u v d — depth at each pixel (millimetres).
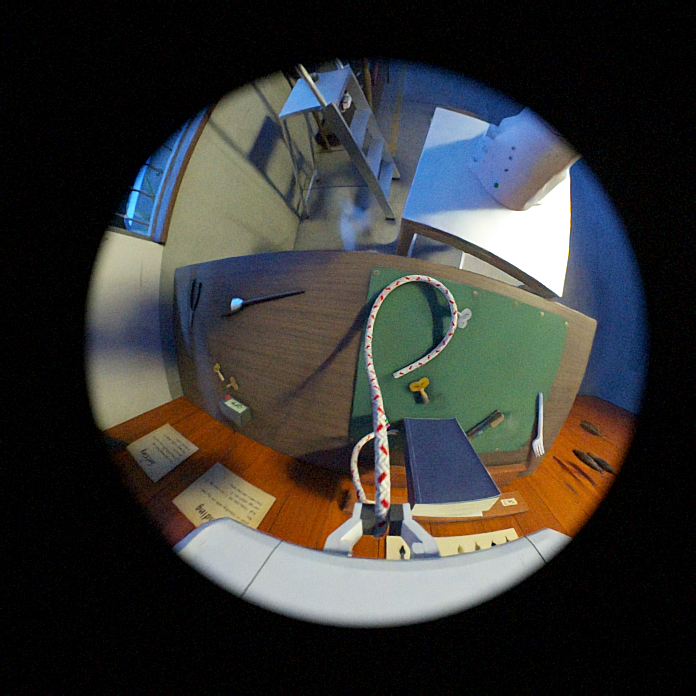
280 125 472
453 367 271
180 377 402
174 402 384
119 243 154
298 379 316
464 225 215
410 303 265
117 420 181
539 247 195
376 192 729
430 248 721
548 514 169
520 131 81
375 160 599
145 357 289
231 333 325
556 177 100
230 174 404
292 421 338
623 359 766
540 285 216
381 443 104
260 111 329
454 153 185
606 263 683
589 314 826
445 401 283
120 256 167
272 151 535
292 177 790
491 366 261
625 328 717
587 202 608
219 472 244
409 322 270
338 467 347
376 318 275
